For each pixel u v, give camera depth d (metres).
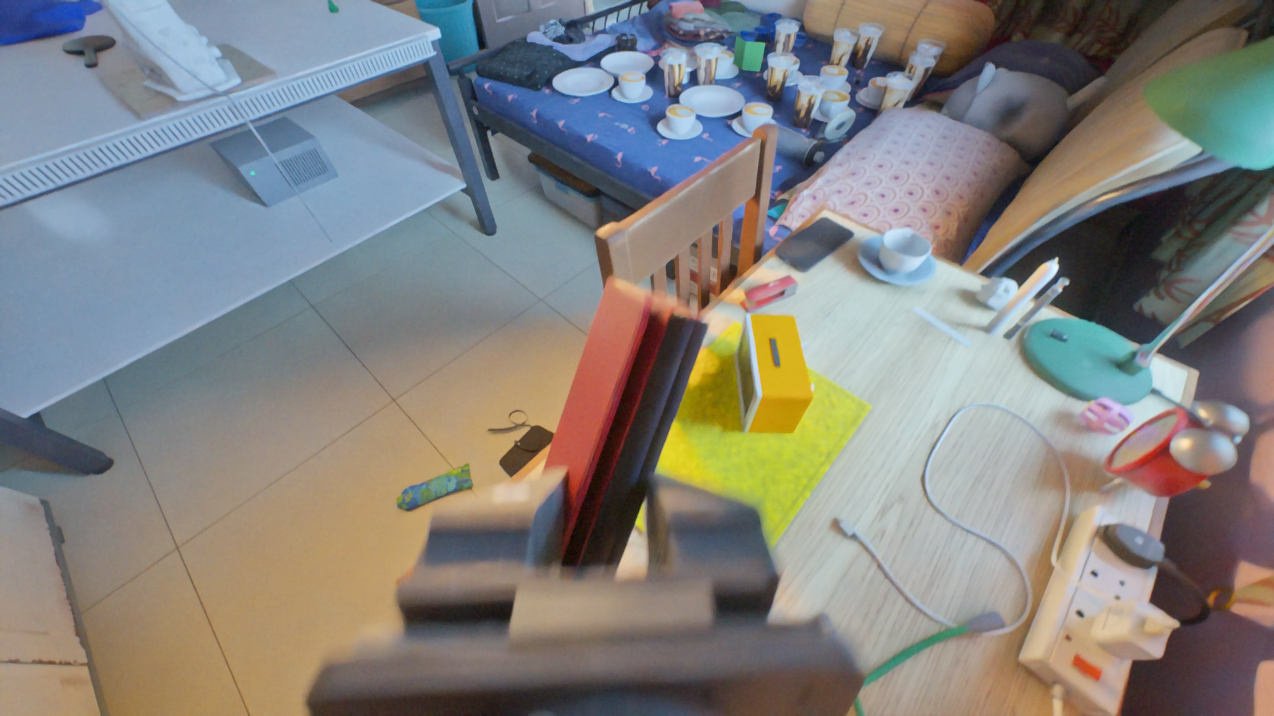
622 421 0.181
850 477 0.575
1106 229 1.937
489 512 0.111
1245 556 0.534
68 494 1.260
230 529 1.200
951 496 0.561
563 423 0.243
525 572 0.102
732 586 0.096
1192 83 0.442
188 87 1.048
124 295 1.393
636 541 0.529
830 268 0.810
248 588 1.115
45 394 1.178
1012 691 0.445
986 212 1.167
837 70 1.676
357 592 1.108
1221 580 0.541
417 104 2.662
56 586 1.004
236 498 1.250
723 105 1.641
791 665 0.083
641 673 0.081
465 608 0.094
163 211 1.648
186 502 1.244
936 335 0.716
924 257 0.738
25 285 1.420
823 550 0.523
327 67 1.190
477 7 2.764
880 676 0.444
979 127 1.305
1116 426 0.607
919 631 0.475
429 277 1.777
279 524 1.207
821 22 1.919
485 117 1.868
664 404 0.168
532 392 1.453
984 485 0.569
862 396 0.648
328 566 1.144
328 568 1.141
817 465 0.581
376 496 1.251
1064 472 0.576
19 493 1.102
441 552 0.104
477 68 1.772
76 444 1.235
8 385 1.196
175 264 1.477
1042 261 1.818
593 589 0.094
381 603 1.093
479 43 3.108
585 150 1.573
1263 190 0.809
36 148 0.938
